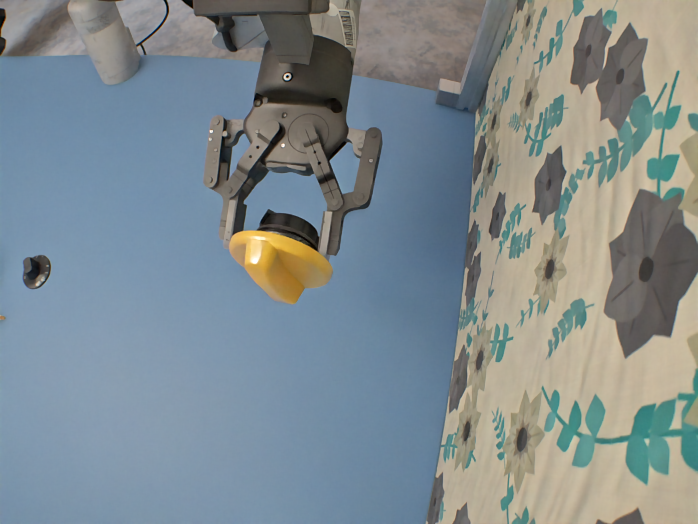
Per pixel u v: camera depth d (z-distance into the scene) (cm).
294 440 49.9
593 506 16.6
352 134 30.8
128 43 70.3
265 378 53.0
